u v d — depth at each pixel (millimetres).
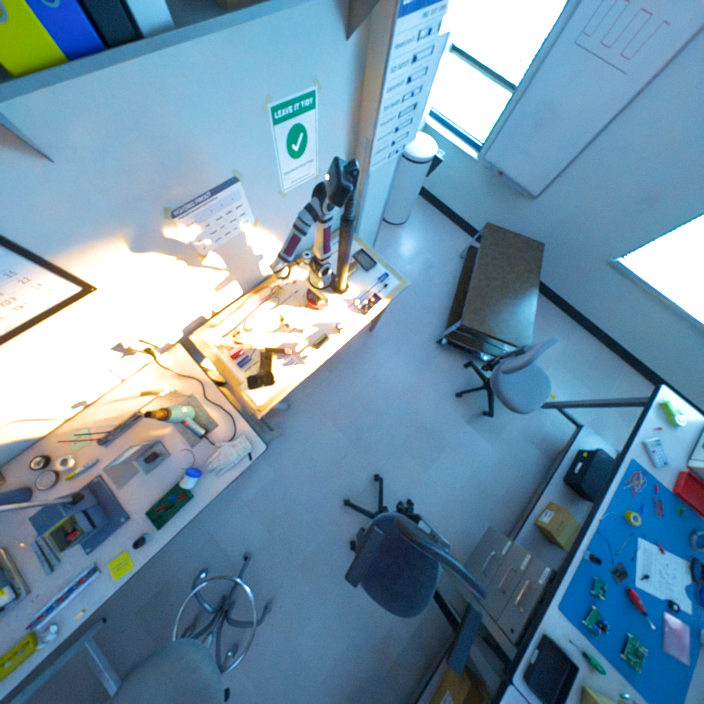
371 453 1825
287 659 1435
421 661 1490
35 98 409
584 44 1322
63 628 809
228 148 681
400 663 1478
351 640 1488
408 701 1429
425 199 2665
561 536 1484
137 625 1418
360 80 820
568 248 2011
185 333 1131
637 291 1872
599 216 1745
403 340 2131
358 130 974
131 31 286
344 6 631
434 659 1498
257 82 616
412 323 2190
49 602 821
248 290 1237
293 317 1199
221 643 1429
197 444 1012
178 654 923
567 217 1881
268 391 1080
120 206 601
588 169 1629
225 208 809
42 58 259
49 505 796
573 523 1513
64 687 1317
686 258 1567
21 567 845
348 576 948
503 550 1308
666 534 1078
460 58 1708
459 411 1986
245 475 1702
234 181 763
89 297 707
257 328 1096
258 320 1105
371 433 1868
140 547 866
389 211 2398
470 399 2026
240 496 1662
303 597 1529
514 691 869
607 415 2099
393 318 2187
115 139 511
